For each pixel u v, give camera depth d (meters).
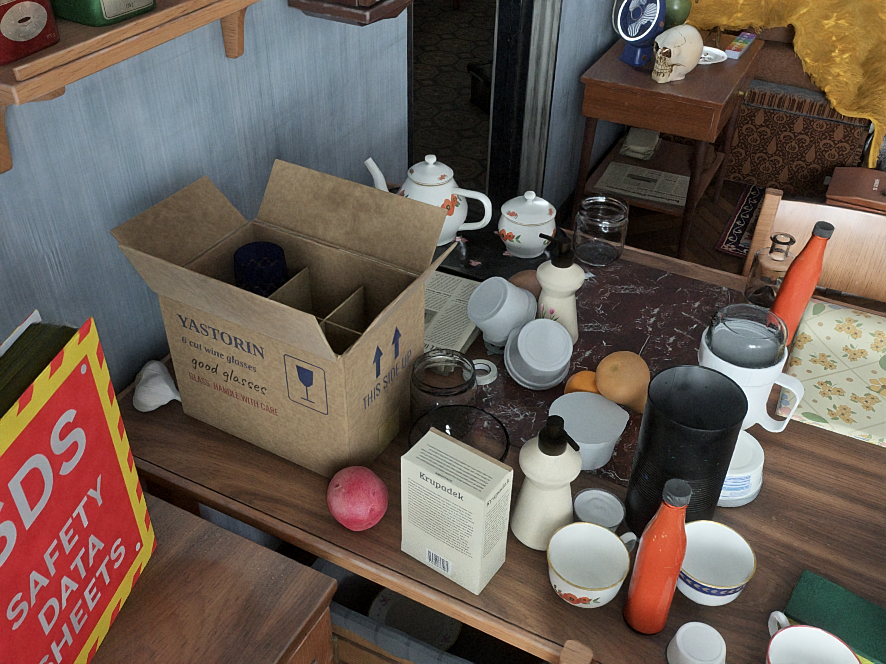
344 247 1.109
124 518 0.865
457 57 4.298
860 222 1.457
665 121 2.548
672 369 0.945
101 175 1.088
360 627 1.506
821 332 1.312
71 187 1.051
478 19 4.754
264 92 1.332
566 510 0.964
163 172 1.185
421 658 1.473
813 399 1.204
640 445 0.946
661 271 1.453
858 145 2.955
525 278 1.303
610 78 2.566
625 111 2.587
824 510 1.051
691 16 2.949
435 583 0.955
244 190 1.358
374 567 0.970
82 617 0.812
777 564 0.986
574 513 1.012
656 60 2.526
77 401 0.753
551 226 1.443
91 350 0.764
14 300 1.025
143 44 0.867
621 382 1.083
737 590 0.900
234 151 1.308
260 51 1.295
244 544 0.953
